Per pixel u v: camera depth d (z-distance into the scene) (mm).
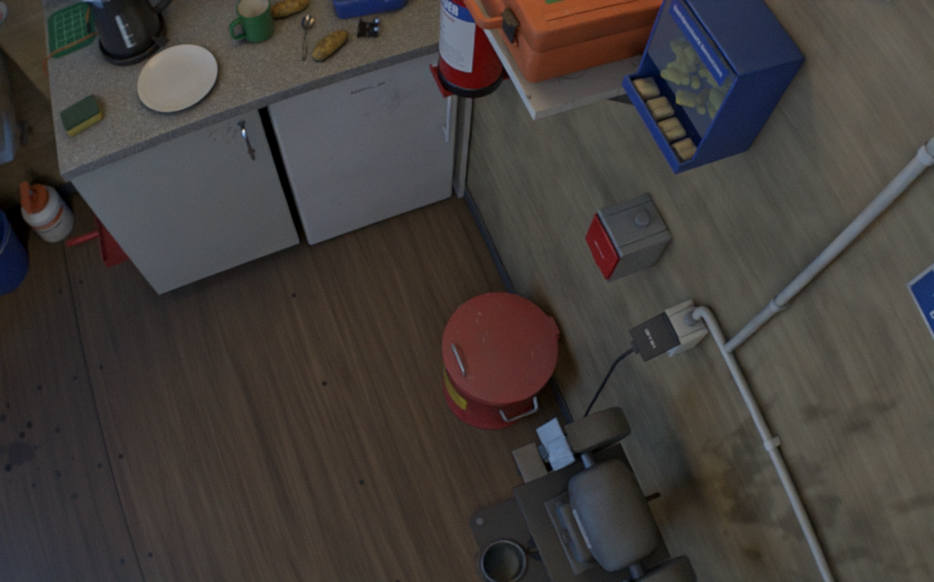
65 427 2281
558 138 1632
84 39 1746
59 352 2372
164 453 2271
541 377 2014
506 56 1075
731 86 791
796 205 912
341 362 2404
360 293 2491
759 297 1075
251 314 2450
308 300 2475
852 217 810
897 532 882
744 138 931
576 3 979
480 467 2301
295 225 2571
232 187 2004
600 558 1303
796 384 1046
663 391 1552
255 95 1691
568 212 1737
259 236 2295
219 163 1884
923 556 833
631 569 1305
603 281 1676
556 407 2377
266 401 2348
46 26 1770
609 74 1071
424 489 2270
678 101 928
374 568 2177
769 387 1126
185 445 2284
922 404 777
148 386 2347
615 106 1314
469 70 1607
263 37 1734
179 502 2218
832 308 906
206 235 2163
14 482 2201
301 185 2152
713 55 800
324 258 2531
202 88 1684
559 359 2226
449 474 2290
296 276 2504
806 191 881
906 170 669
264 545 2186
